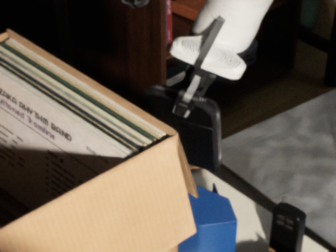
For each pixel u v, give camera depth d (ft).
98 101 3.867
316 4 10.116
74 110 3.820
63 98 3.891
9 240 3.263
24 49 4.187
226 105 9.288
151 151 3.586
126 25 8.146
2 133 4.226
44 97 3.897
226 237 4.328
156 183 3.654
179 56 3.560
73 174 3.908
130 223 3.628
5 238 3.249
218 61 3.529
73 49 9.123
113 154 3.615
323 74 9.724
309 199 5.407
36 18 7.893
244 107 9.260
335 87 9.534
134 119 3.763
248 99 9.369
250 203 4.803
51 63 4.092
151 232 3.720
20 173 4.262
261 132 5.916
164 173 3.667
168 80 8.881
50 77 4.014
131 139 3.681
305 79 9.651
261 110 9.219
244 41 3.611
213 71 3.560
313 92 9.464
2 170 4.384
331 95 6.239
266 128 5.949
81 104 3.854
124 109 3.817
